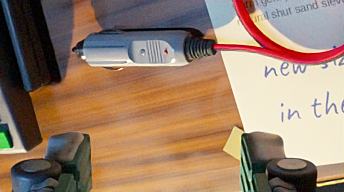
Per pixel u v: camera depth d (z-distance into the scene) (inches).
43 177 9.22
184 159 20.09
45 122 21.67
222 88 18.95
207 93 19.18
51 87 21.18
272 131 18.73
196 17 18.64
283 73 18.12
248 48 17.69
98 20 19.84
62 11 20.23
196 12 18.60
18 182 9.25
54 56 20.80
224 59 18.66
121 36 18.96
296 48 17.78
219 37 18.53
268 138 10.27
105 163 21.22
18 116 20.28
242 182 10.46
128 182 21.10
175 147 20.08
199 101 19.35
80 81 20.70
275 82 18.28
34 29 20.37
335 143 18.12
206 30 18.64
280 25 17.77
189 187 20.30
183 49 18.25
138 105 20.15
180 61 18.39
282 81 18.20
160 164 20.46
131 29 19.51
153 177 20.69
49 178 9.18
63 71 20.83
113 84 20.28
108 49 18.99
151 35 18.62
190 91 19.36
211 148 19.63
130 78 19.99
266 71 18.29
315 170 9.32
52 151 10.03
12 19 19.73
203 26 18.64
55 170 9.35
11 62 20.19
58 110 21.33
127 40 18.81
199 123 19.55
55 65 20.89
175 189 20.51
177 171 20.30
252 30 17.63
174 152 20.15
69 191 9.06
